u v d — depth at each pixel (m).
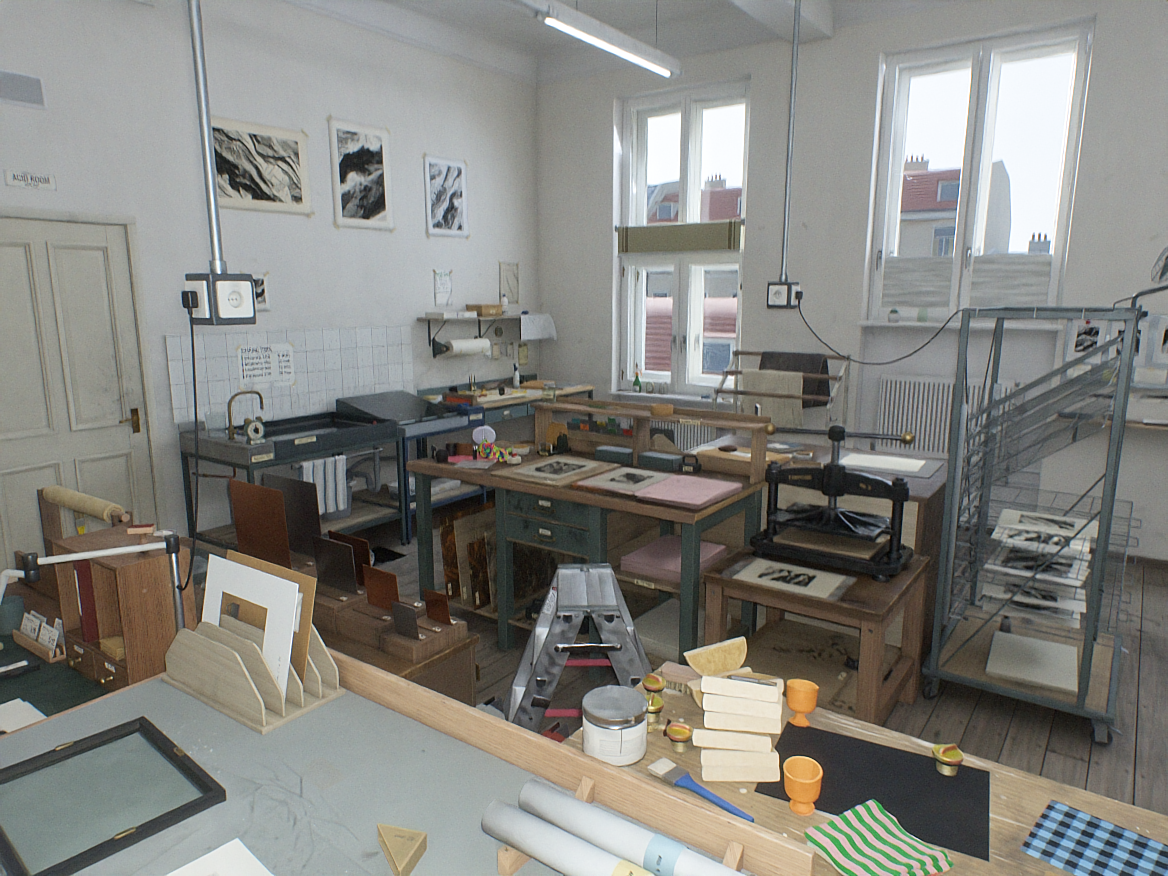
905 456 4.250
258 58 5.163
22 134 4.164
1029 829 1.316
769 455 4.112
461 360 6.994
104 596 2.113
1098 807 1.373
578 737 1.580
